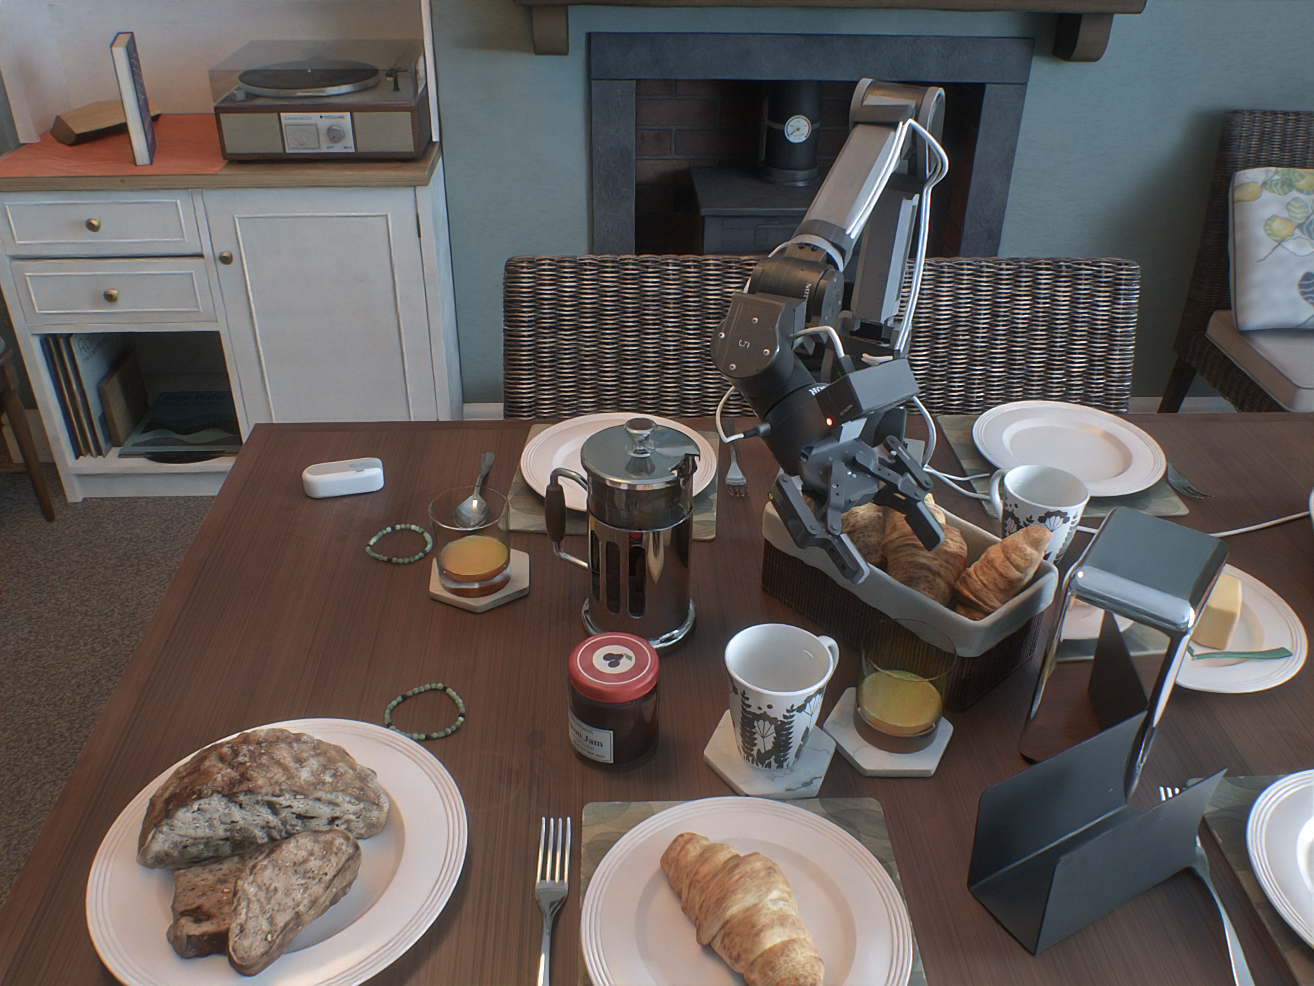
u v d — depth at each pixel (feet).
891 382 2.824
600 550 3.258
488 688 3.269
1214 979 2.467
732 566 3.809
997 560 3.197
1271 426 4.740
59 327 7.831
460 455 4.422
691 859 2.574
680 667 3.362
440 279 7.906
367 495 4.160
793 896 2.493
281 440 4.505
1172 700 2.951
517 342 4.997
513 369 5.039
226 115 7.218
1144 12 7.707
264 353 8.027
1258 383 7.541
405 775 2.892
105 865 2.613
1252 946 2.540
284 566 3.769
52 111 8.268
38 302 7.721
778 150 8.591
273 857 2.526
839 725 3.110
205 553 3.826
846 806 2.881
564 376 5.066
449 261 8.396
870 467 3.024
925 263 4.981
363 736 3.003
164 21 8.284
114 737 3.067
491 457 4.389
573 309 4.988
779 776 2.944
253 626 3.493
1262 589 3.632
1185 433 4.672
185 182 7.266
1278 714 3.211
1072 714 2.890
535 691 3.261
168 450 8.600
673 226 9.498
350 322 7.934
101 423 8.510
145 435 8.797
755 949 2.362
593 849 2.751
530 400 5.079
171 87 8.546
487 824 2.833
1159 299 8.916
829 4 7.014
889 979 2.385
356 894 2.616
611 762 2.962
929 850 2.780
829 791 2.946
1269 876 2.624
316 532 3.946
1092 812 2.817
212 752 2.648
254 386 8.165
